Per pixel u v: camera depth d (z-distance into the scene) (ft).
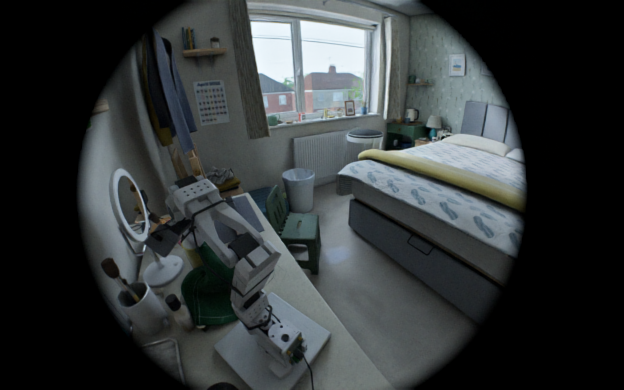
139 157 2.847
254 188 7.660
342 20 6.920
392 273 4.503
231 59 5.632
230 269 1.465
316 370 1.013
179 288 1.568
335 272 4.677
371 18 7.195
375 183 4.315
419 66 8.627
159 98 2.593
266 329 1.012
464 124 7.488
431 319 3.388
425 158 5.259
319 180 8.667
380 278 4.411
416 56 8.571
